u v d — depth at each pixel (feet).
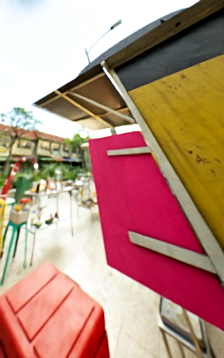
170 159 1.097
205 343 2.024
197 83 1.248
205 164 0.939
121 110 4.184
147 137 1.291
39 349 1.456
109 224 1.173
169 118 1.266
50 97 3.694
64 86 3.168
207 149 0.971
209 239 0.755
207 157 0.950
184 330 2.132
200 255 0.758
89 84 3.035
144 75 1.762
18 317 1.769
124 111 4.464
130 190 1.193
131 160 1.321
